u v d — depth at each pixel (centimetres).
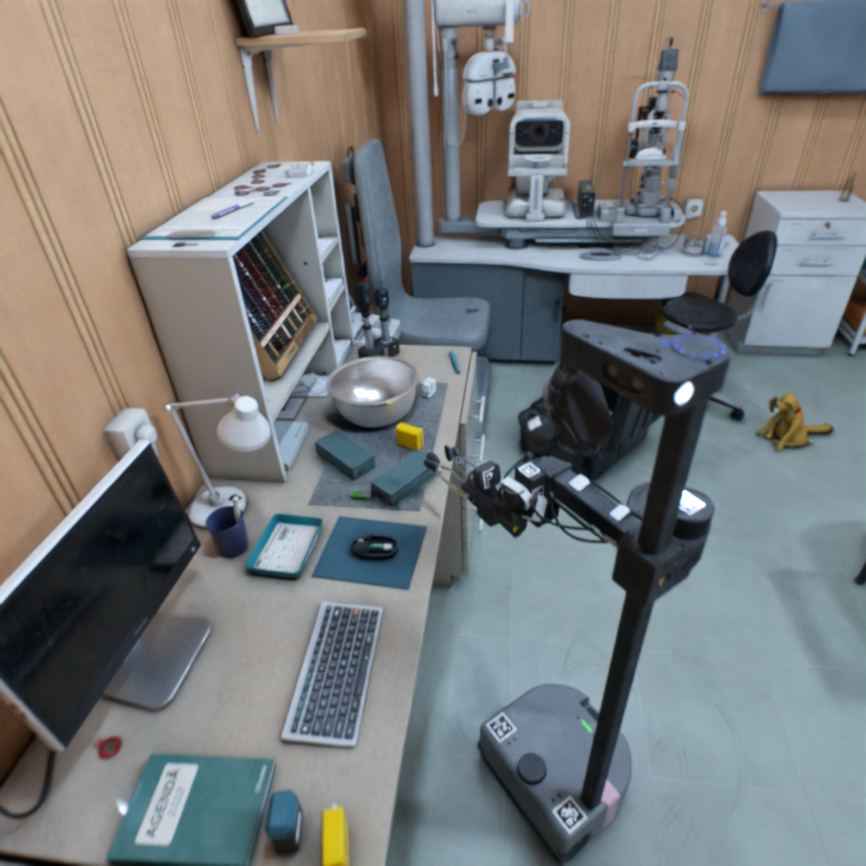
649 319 384.8
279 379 162.4
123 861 88.2
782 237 305.1
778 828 155.1
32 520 104.5
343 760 100.2
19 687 86.6
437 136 338.2
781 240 306.0
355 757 100.6
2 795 98.0
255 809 92.7
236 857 87.6
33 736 106.8
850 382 321.7
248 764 98.2
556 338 337.7
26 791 98.3
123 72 122.9
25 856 91.2
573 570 226.1
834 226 298.9
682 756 170.4
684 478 85.3
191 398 145.6
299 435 171.2
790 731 174.8
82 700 97.8
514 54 310.6
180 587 131.4
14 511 100.6
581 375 85.6
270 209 142.8
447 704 185.6
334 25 253.0
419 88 287.7
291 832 86.2
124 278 126.0
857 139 313.2
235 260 157.6
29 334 102.1
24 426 101.9
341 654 115.2
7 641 84.7
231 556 137.2
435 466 133.7
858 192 327.5
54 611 92.4
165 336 135.9
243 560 137.0
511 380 337.3
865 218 296.2
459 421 179.1
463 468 187.5
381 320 204.3
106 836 92.5
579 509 110.6
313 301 186.2
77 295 112.8
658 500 87.7
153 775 97.4
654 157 281.2
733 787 163.3
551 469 115.6
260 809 92.8
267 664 115.3
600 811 145.8
